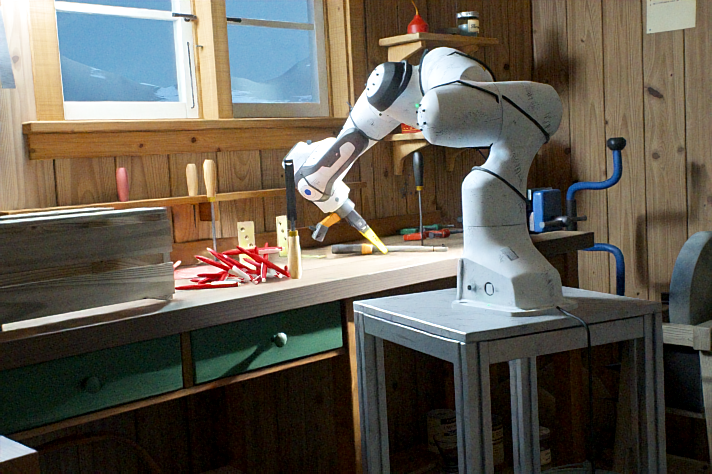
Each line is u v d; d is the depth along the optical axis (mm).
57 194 2103
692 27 2955
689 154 3005
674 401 2497
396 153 2872
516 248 1519
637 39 3096
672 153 3047
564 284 2588
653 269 3140
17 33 2025
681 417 3124
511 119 1519
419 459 2751
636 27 3094
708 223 2983
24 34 2036
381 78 1799
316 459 2692
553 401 3004
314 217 2661
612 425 3173
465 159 3142
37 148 2048
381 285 2000
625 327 1476
